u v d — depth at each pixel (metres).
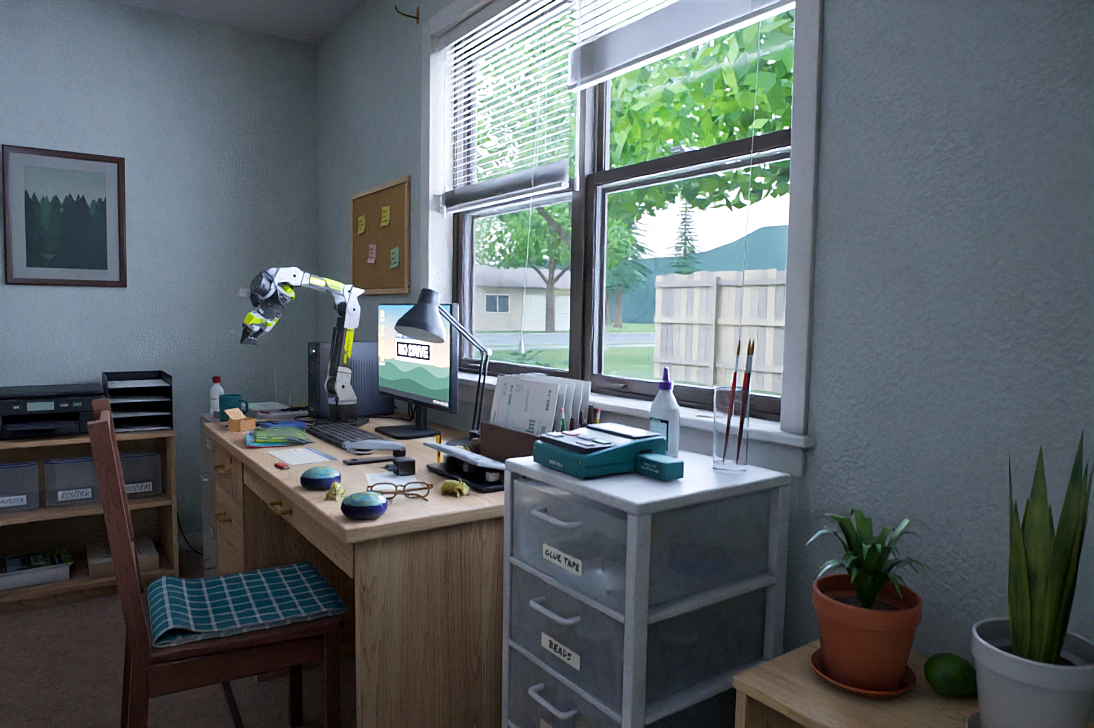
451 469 1.730
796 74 1.303
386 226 2.849
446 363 2.081
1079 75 0.950
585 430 1.357
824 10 1.262
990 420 1.059
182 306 3.250
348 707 2.040
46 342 2.959
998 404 1.050
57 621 2.542
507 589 1.363
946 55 1.093
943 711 0.971
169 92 3.156
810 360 1.307
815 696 1.010
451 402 2.072
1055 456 0.990
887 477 1.195
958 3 1.075
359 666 1.337
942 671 0.993
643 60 1.683
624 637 1.090
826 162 1.270
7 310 2.874
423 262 2.579
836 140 1.253
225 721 1.952
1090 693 0.809
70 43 2.930
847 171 1.238
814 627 1.317
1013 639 0.871
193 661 1.438
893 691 1.012
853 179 1.229
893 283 1.177
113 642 2.396
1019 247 1.020
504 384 1.896
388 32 2.812
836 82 1.248
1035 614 0.842
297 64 3.465
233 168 3.333
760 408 1.520
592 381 1.981
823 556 1.298
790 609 1.360
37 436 2.643
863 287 1.220
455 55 2.467
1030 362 1.013
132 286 3.129
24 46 2.840
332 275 3.420
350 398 2.424
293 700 1.927
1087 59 0.942
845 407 1.255
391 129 2.811
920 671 1.083
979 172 1.061
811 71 1.271
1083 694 0.805
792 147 1.316
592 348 1.983
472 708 1.488
